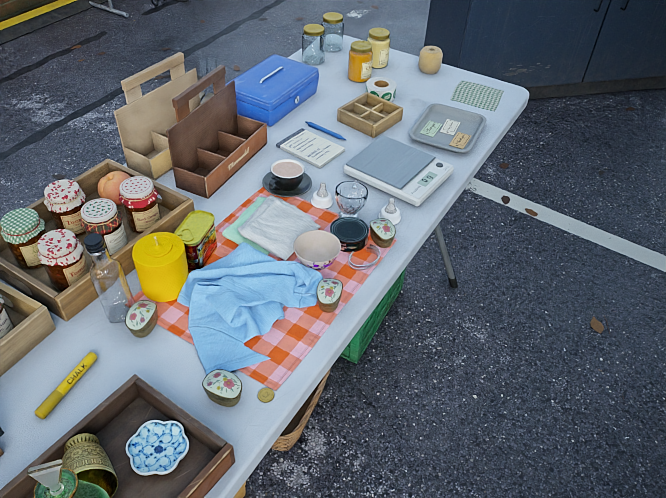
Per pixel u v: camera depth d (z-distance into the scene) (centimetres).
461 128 167.2
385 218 132.1
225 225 134.5
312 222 134.1
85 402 100.7
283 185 140.3
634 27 311.0
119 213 122.1
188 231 120.4
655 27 313.9
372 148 152.7
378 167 146.8
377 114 165.7
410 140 162.6
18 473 91.4
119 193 127.1
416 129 163.9
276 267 120.9
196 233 120.1
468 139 163.0
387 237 128.1
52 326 110.5
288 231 130.5
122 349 108.9
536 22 296.6
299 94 170.4
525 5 289.0
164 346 109.7
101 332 111.5
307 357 109.0
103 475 90.2
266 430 98.1
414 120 170.2
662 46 323.1
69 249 111.7
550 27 300.2
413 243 132.6
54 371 104.9
